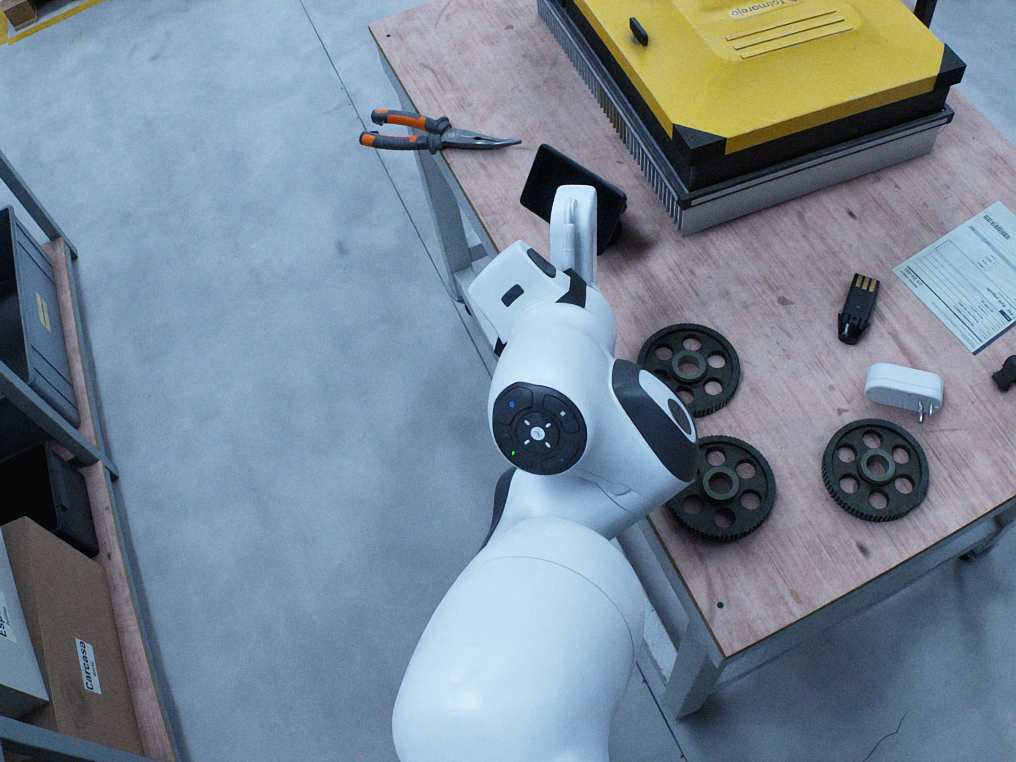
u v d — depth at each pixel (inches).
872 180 42.94
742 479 35.65
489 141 46.11
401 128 93.98
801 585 33.59
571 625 16.25
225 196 92.31
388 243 86.20
